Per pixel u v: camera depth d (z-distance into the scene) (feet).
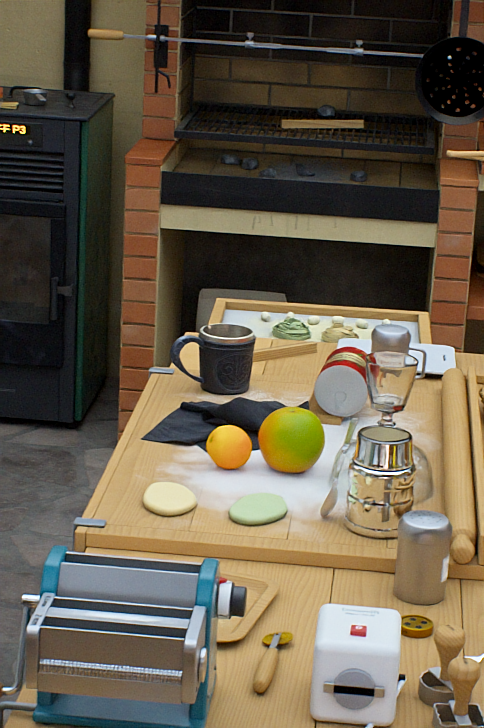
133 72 17.768
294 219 15.795
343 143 15.715
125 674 6.104
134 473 8.673
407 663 7.041
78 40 17.434
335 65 17.178
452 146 16.313
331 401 9.510
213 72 17.318
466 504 8.138
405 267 17.740
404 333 10.237
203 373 9.898
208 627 6.343
